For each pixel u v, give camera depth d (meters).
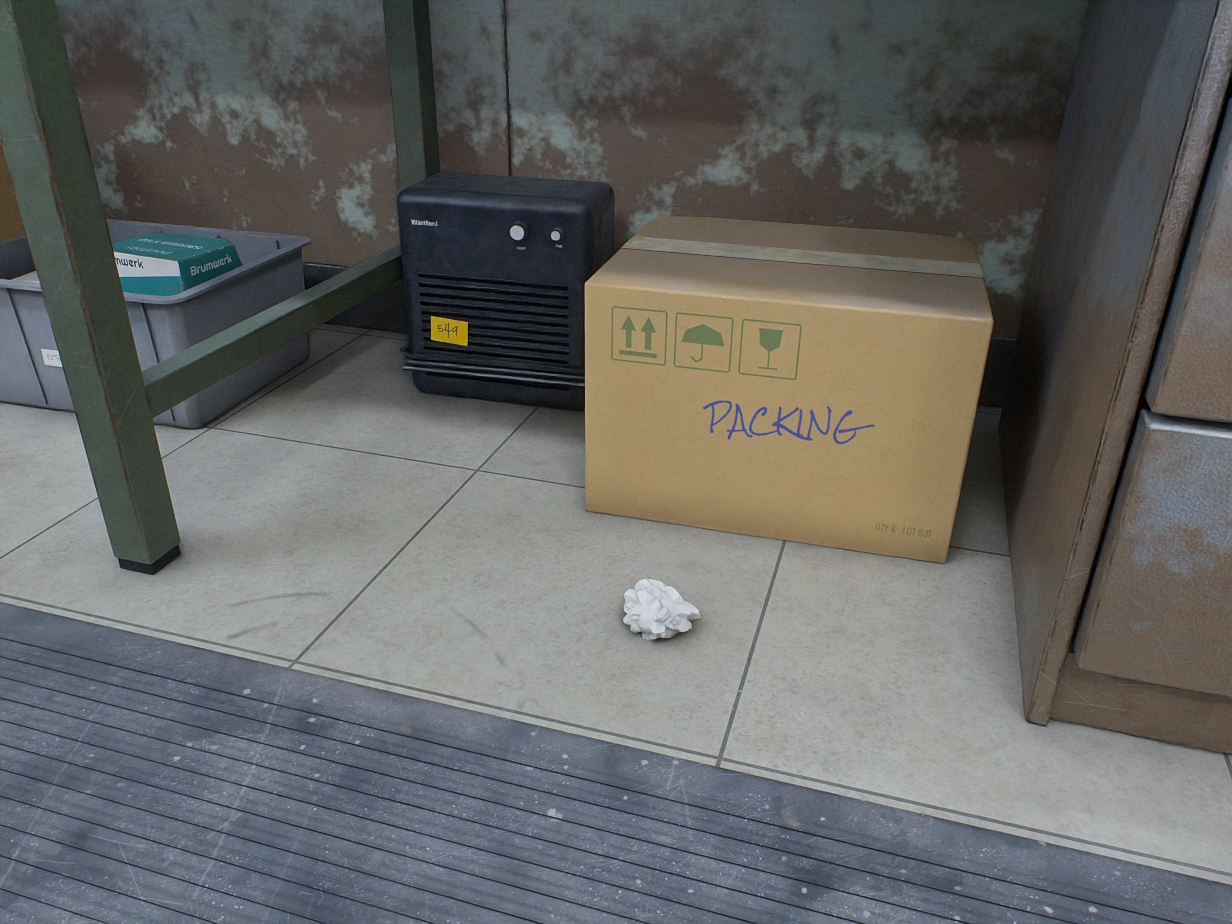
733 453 0.873
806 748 0.661
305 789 0.617
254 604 0.800
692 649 0.755
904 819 0.603
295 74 1.258
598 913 0.541
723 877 0.562
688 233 0.996
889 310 0.781
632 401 0.877
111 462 0.785
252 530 0.904
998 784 0.634
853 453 0.843
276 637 0.762
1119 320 0.583
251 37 1.253
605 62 1.136
